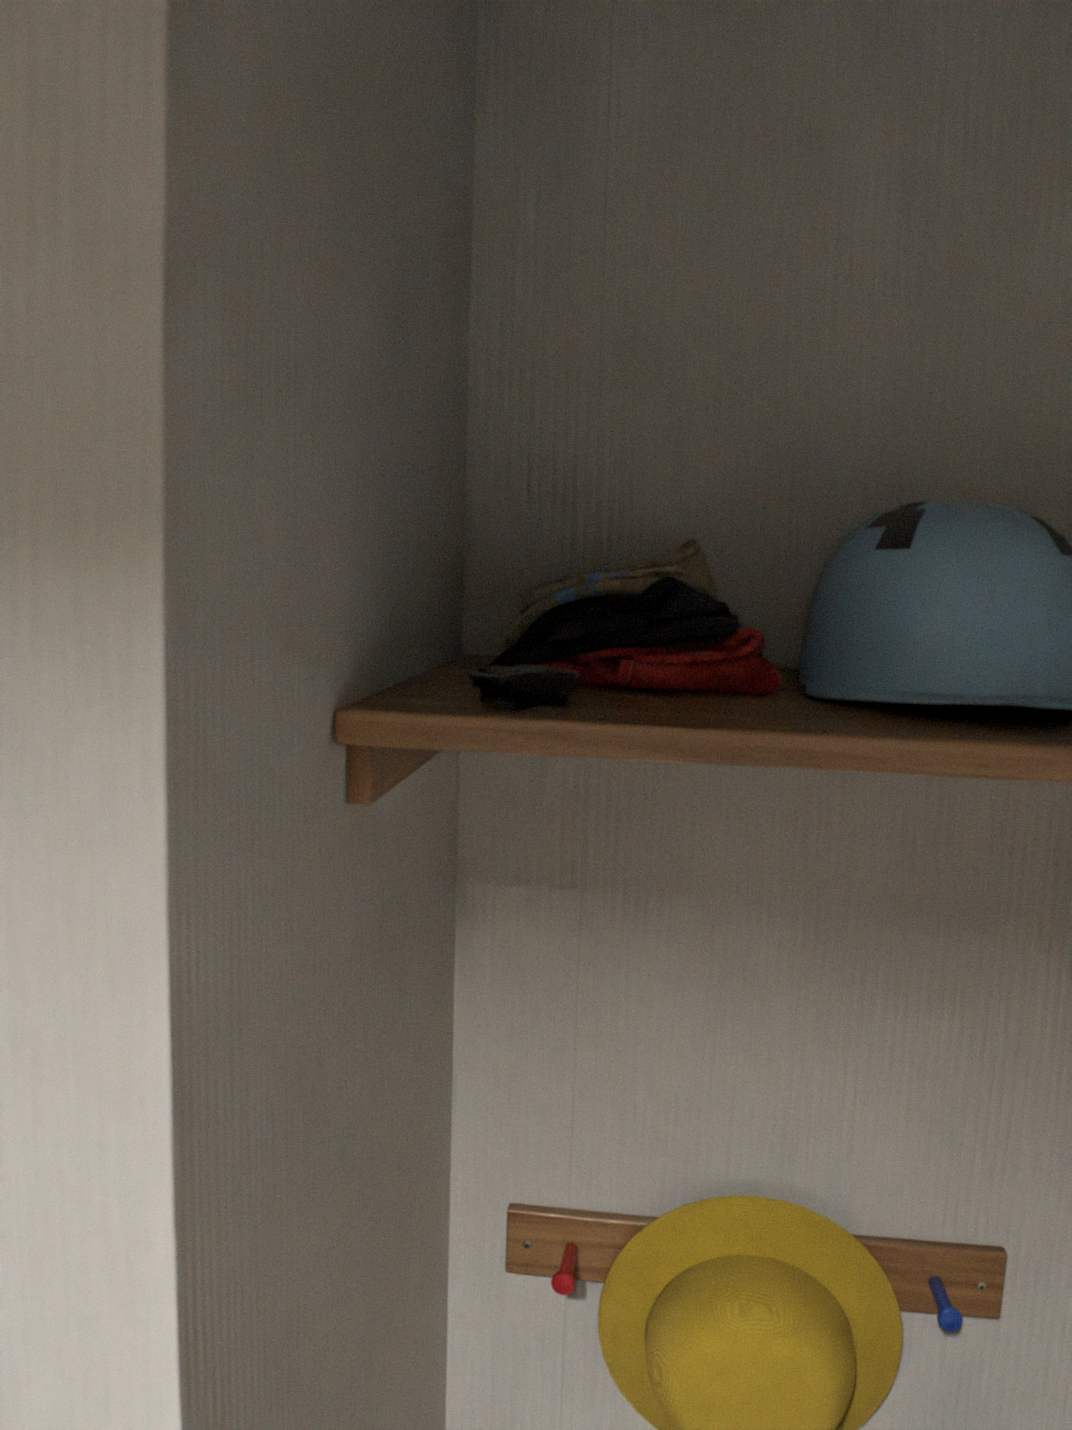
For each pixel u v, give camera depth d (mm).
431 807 985
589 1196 1126
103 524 478
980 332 985
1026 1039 1053
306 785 667
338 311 680
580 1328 1145
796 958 1072
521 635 929
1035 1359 1089
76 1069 511
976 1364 1097
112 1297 523
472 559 1066
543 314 1031
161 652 482
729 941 1078
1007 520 765
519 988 1109
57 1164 518
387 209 767
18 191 466
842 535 1021
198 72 481
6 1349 534
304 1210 696
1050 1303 1080
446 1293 1150
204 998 538
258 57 542
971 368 990
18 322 473
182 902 510
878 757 666
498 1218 1141
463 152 979
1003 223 972
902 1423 1114
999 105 961
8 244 469
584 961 1098
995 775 659
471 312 1039
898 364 997
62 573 483
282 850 633
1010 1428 1100
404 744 701
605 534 1047
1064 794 1023
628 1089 1108
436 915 1024
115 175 460
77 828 496
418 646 913
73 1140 515
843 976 1068
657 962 1089
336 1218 763
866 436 1008
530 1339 1153
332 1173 750
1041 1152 1064
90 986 505
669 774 1066
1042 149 961
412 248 834
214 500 523
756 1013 1083
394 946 883
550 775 1081
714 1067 1094
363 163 710
